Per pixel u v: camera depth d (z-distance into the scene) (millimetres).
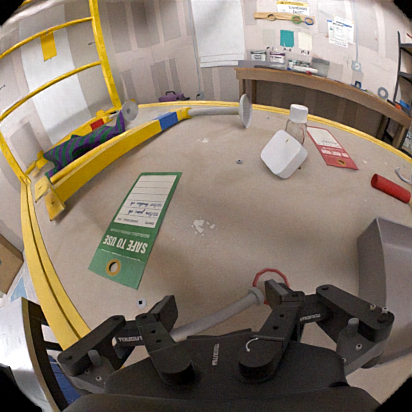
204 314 119
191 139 340
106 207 224
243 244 163
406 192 139
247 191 215
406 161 232
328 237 151
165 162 287
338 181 209
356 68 801
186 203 212
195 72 1834
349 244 139
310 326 95
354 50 689
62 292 127
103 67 600
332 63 963
